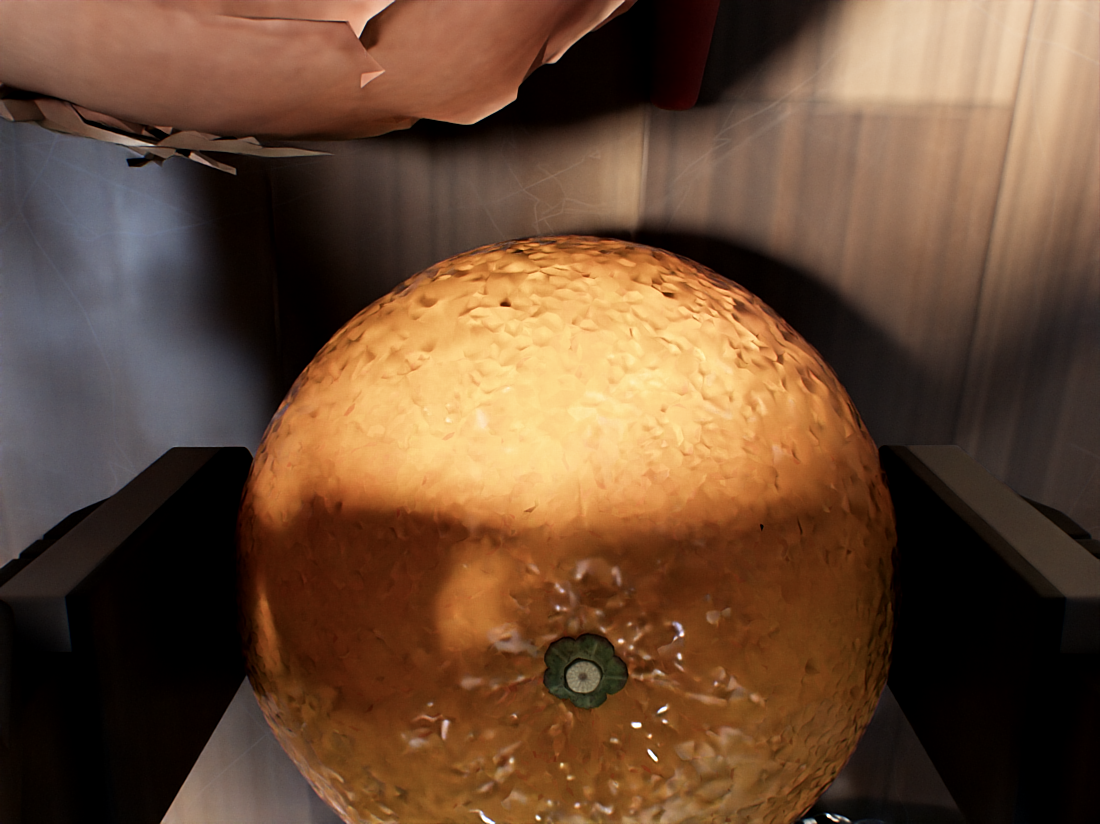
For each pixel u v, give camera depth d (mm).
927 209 117
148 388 121
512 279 85
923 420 127
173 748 83
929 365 124
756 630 76
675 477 76
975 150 115
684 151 114
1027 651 69
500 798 78
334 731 81
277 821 145
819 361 91
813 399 85
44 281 116
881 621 85
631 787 78
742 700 77
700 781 79
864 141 114
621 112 112
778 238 118
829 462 83
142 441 123
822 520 80
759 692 77
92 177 112
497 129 112
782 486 79
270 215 114
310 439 83
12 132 110
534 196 115
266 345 120
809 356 89
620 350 79
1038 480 130
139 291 117
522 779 78
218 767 141
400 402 80
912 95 112
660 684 78
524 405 77
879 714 143
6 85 61
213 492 93
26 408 121
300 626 81
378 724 78
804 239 118
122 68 53
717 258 118
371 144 112
